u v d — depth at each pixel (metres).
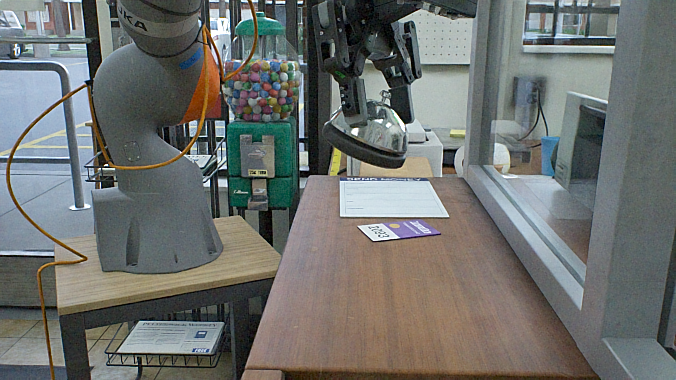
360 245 0.669
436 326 0.491
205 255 1.241
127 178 1.182
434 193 0.869
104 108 1.136
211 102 1.221
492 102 0.899
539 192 0.886
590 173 0.778
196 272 1.202
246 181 1.625
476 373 0.429
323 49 0.518
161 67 1.130
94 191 1.210
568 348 0.459
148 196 1.182
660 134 0.377
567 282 0.505
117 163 1.184
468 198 0.853
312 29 2.153
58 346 2.277
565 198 0.857
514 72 2.047
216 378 2.080
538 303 0.533
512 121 2.092
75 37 2.179
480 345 0.463
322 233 0.707
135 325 1.993
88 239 1.379
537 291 0.557
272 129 1.584
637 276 0.403
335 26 0.504
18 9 2.234
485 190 0.800
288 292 0.551
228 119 1.822
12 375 2.079
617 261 0.401
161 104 1.146
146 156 1.166
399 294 0.549
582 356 0.449
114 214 1.191
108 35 2.053
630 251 0.399
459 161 1.542
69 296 1.093
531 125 2.094
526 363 0.439
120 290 1.119
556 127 2.093
